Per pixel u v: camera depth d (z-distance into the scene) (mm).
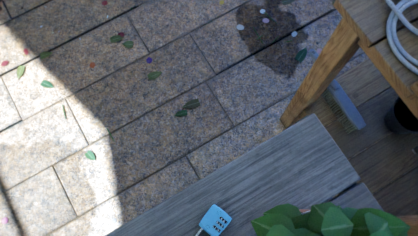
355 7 669
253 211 516
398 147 1152
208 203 520
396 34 646
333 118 1181
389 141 1158
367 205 516
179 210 518
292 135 544
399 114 1176
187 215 516
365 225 283
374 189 1118
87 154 1410
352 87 1208
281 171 530
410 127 1164
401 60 633
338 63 839
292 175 529
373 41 650
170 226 512
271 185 525
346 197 519
